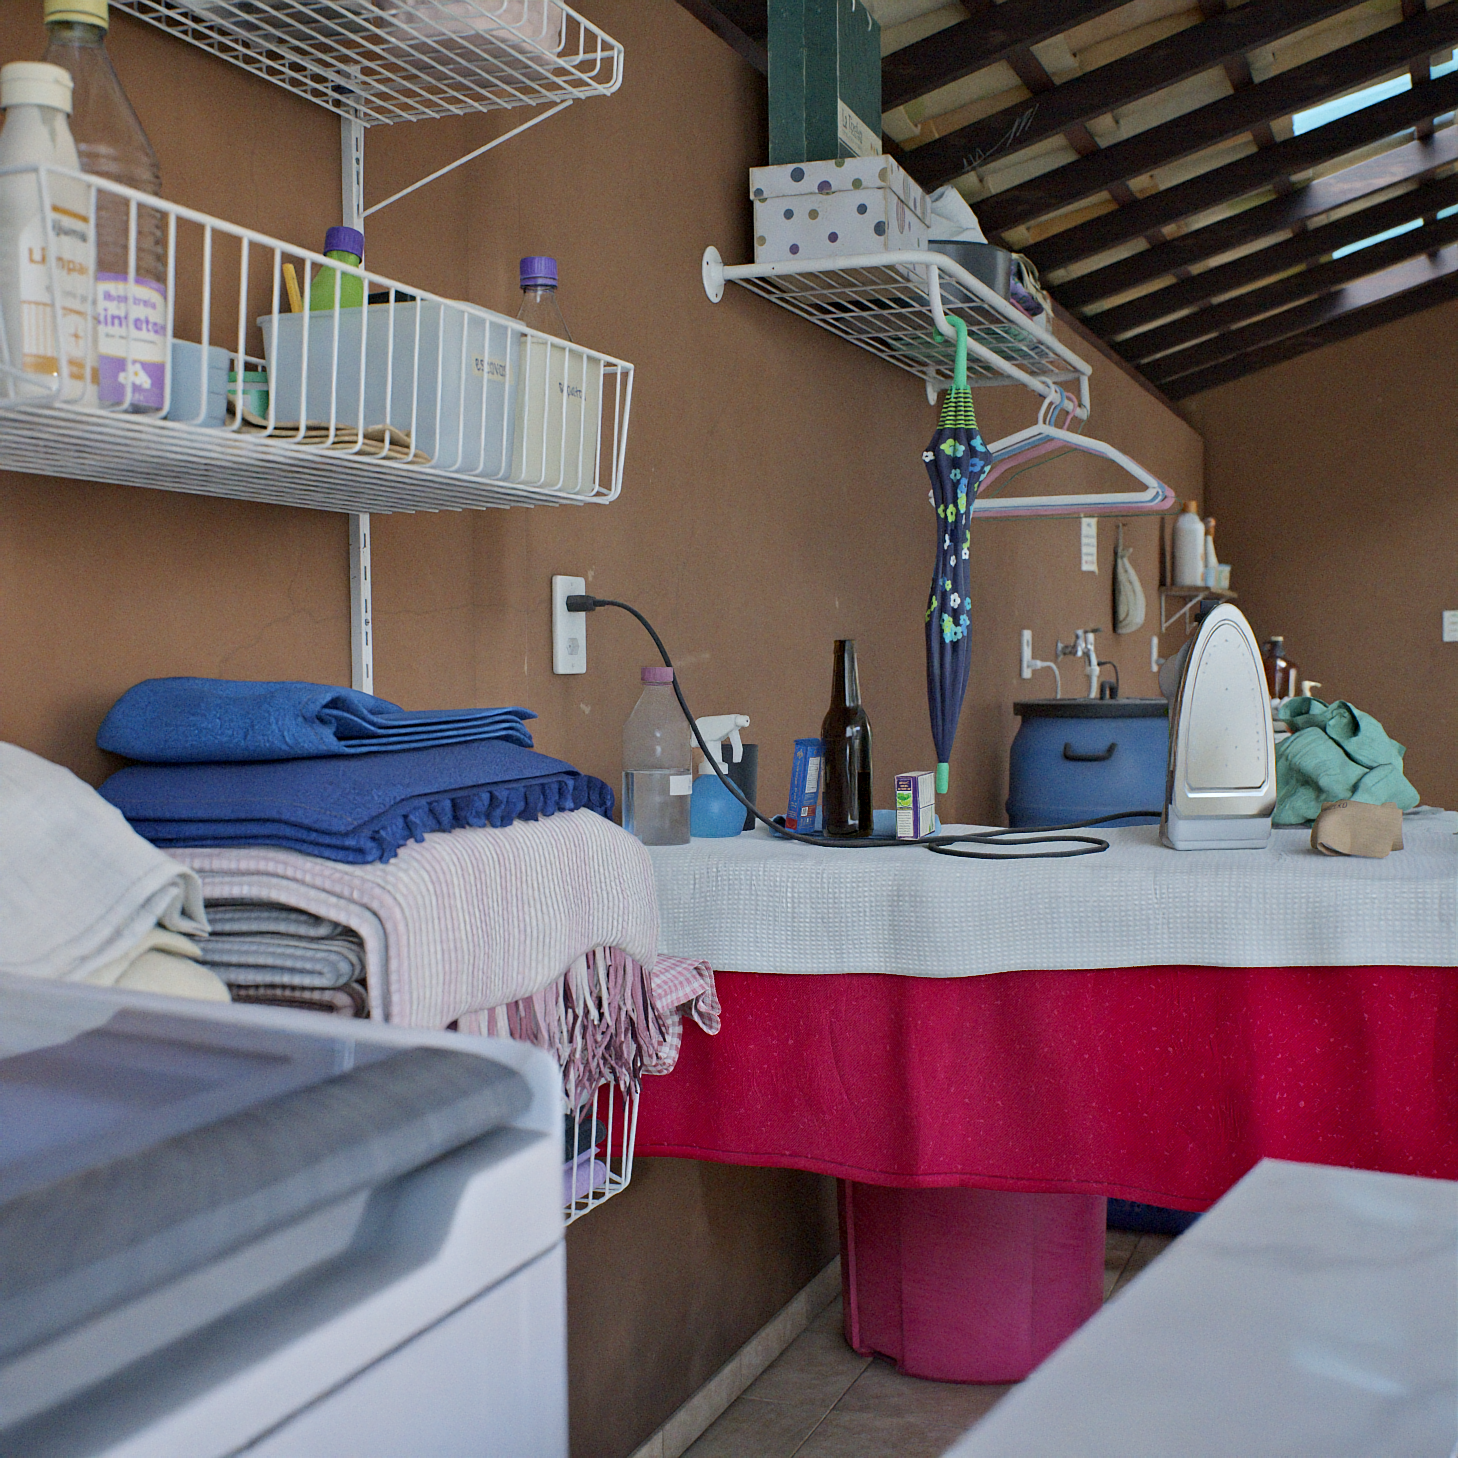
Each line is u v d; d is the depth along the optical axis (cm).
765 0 301.8
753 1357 288.0
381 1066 77.5
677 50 259.9
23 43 142.2
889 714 357.5
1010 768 427.3
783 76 274.1
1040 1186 195.0
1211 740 205.2
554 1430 79.8
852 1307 299.7
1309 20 371.4
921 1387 286.1
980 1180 197.0
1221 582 725.3
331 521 181.2
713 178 272.6
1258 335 679.1
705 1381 272.1
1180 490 721.4
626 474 244.8
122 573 153.0
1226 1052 186.6
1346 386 761.8
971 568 416.4
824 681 321.1
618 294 242.3
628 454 245.4
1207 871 186.9
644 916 163.6
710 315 271.8
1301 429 768.9
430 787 139.7
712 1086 207.0
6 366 105.0
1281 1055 185.0
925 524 380.7
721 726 228.9
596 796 159.7
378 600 189.1
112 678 151.9
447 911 134.0
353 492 160.9
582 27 163.9
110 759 151.8
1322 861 194.2
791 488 304.8
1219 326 632.8
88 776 149.3
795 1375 291.6
